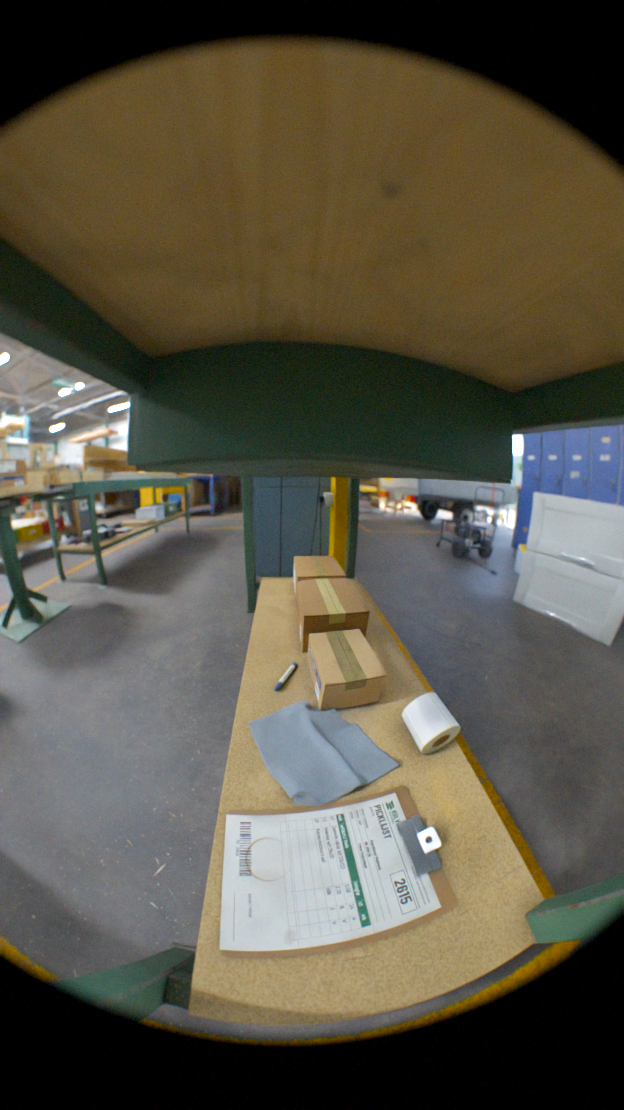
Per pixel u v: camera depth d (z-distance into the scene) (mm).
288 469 434
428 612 1217
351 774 292
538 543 996
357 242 71
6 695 401
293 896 97
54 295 60
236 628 1149
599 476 897
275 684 564
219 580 1737
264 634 793
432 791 229
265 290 124
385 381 219
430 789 234
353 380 220
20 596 842
